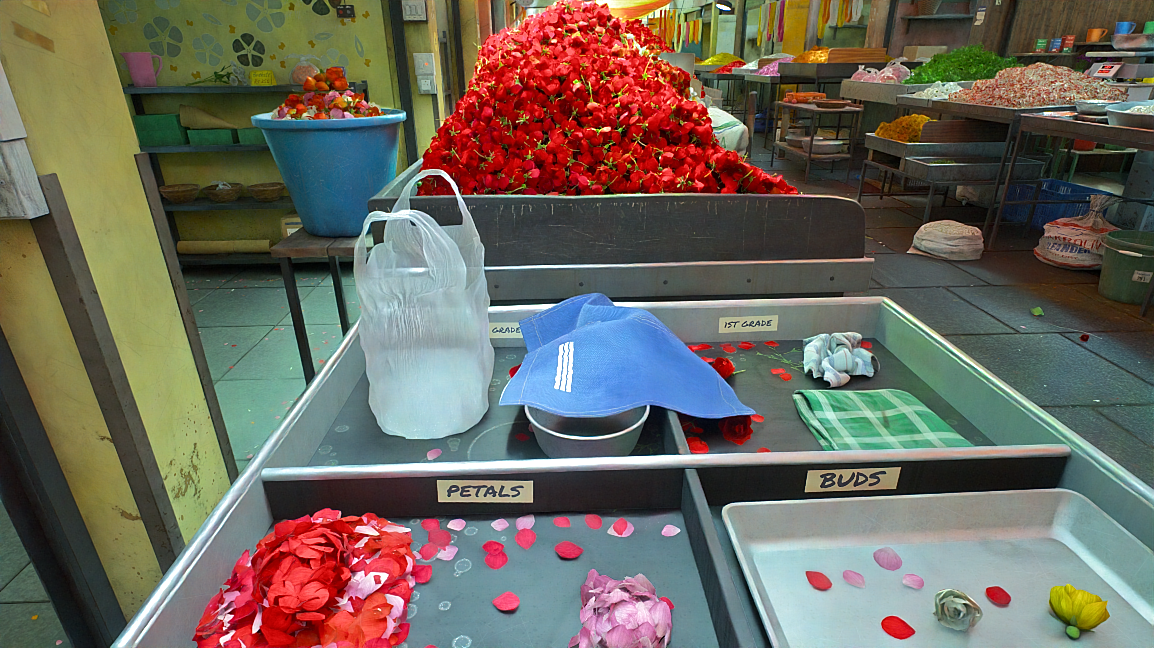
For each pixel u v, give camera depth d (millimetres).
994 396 660
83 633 1113
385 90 3499
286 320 3078
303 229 1536
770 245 1238
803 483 565
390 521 561
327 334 2916
